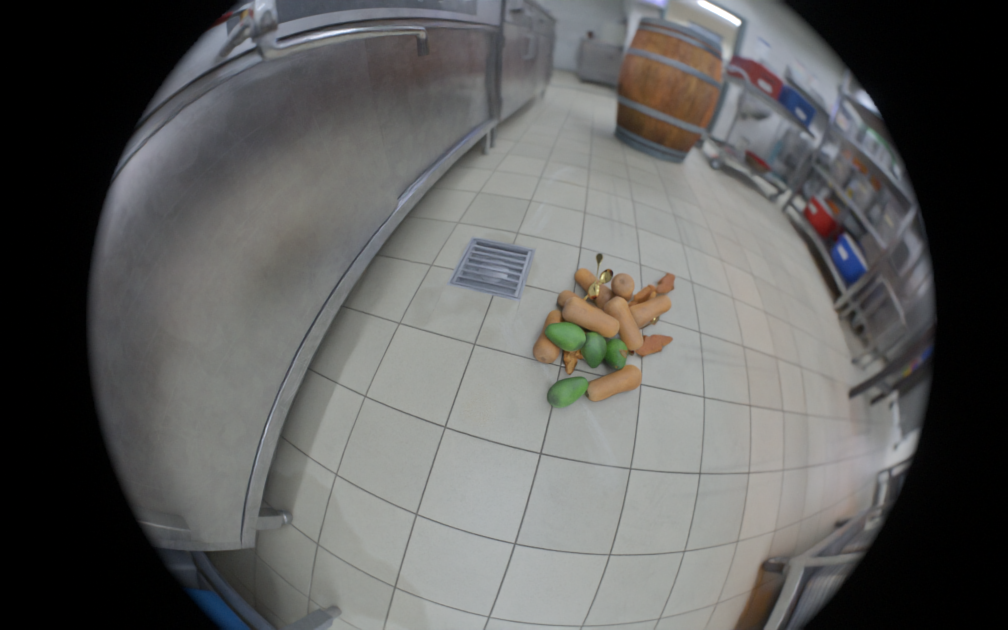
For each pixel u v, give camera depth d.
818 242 0.908
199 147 0.086
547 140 1.252
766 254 0.909
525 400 0.545
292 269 0.317
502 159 1.086
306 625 0.125
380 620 0.249
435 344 0.602
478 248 0.772
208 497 0.133
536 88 1.379
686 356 0.607
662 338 0.603
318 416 0.490
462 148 0.784
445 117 0.625
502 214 0.853
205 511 0.115
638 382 0.519
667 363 0.596
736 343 0.633
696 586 0.286
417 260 0.734
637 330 0.566
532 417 0.527
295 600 0.210
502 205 0.881
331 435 0.472
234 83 0.077
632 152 1.285
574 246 0.789
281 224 0.268
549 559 0.371
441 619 0.277
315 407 0.499
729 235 0.931
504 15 0.532
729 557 0.311
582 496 0.442
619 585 0.326
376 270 0.713
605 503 0.433
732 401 0.539
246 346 0.249
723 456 0.465
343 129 0.303
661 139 1.158
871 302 0.527
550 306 0.668
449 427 0.509
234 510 0.177
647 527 0.396
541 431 0.512
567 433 0.511
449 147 0.728
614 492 0.444
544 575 0.351
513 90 0.980
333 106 0.255
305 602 0.218
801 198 1.804
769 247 0.951
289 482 0.394
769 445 0.461
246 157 0.163
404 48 0.321
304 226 0.315
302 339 0.371
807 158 1.385
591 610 0.295
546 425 0.519
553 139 1.268
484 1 0.385
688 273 0.765
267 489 0.367
